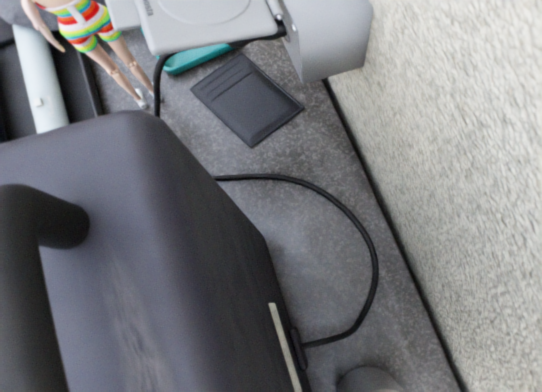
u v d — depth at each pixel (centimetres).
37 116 54.3
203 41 31.1
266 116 56.7
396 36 30.7
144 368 15.9
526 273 25.5
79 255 17.0
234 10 31.9
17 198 13.3
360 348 50.6
